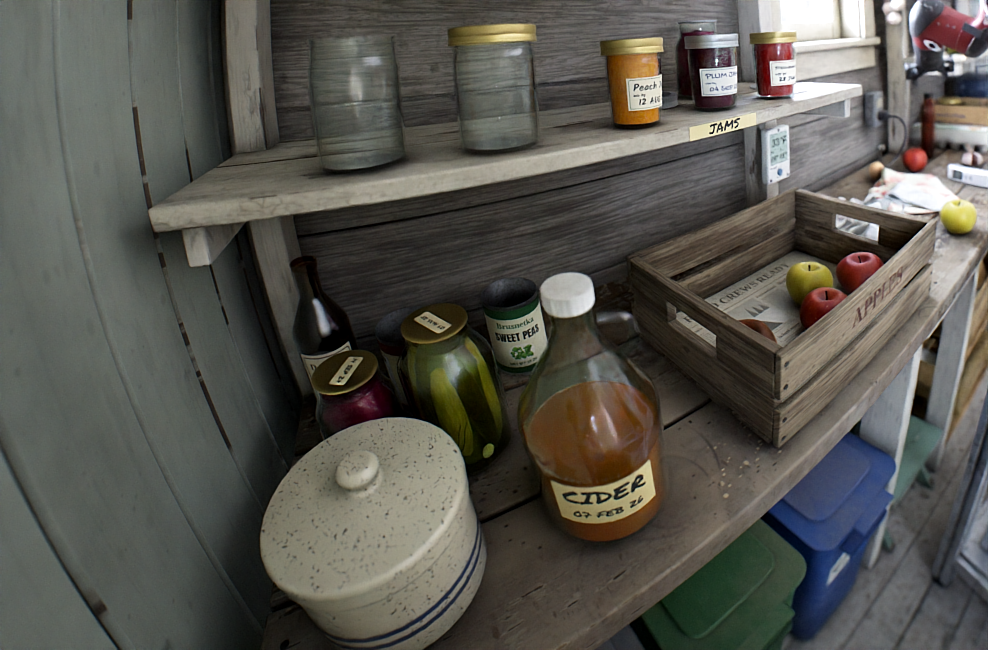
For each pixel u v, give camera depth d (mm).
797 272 577
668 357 479
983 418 533
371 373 285
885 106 1394
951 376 824
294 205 239
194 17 307
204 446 178
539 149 390
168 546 112
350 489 170
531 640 154
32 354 86
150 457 129
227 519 165
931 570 560
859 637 459
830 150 1172
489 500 265
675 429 368
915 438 801
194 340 214
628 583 201
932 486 774
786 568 406
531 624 165
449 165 332
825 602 474
